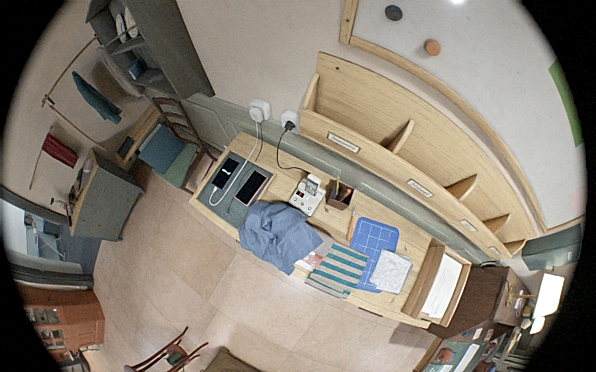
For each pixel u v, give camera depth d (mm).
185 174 1132
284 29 276
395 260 603
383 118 358
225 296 1259
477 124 185
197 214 1499
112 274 1212
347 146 421
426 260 590
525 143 102
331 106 423
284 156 781
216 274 1323
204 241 1418
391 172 404
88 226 841
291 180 743
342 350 1065
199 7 250
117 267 1256
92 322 648
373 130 412
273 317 1204
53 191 488
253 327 1166
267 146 800
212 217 694
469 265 470
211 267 1343
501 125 140
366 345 1065
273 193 726
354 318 1179
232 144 808
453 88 181
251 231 605
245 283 1304
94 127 861
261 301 1253
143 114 1402
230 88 589
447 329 492
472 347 345
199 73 527
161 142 955
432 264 535
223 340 1101
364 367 962
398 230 661
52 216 472
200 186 740
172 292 1236
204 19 294
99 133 954
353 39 221
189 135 1702
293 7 215
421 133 318
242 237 620
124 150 1243
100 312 912
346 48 261
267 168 741
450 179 355
